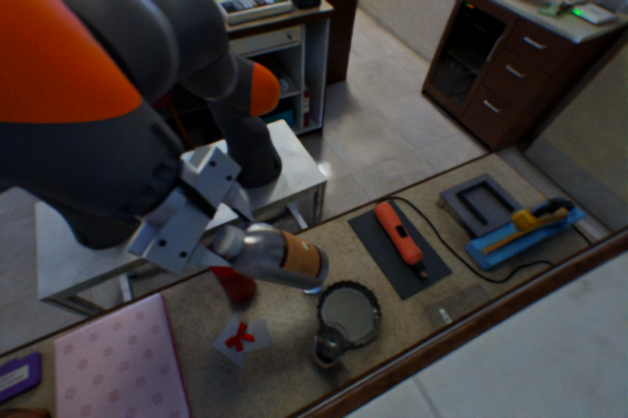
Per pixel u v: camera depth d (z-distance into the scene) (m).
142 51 0.316
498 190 0.886
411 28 3.024
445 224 0.881
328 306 0.742
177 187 0.258
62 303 0.998
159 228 0.267
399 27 3.164
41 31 0.167
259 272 0.349
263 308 0.740
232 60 0.690
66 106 0.179
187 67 0.525
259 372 0.662
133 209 0.239
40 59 0.166
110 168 0.207
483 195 0.875
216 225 1.076
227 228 0.333
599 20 1.617
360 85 2.764
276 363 0.672
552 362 0.120
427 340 0.375
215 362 0.672
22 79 0.162
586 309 0.132
